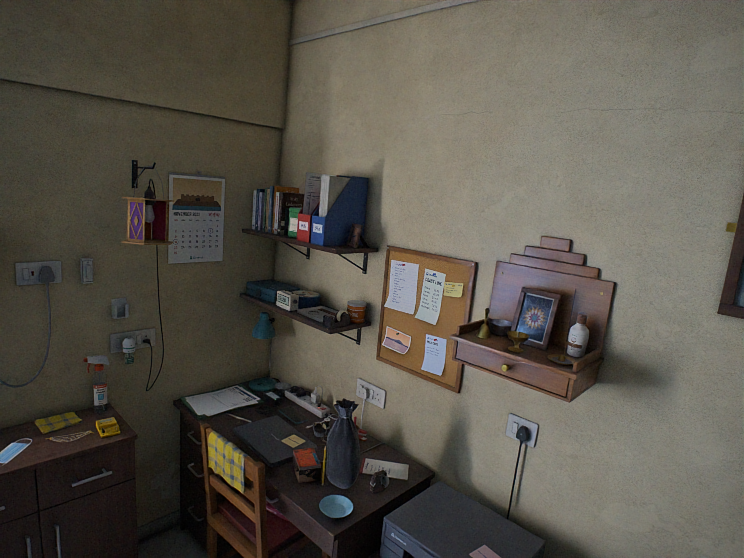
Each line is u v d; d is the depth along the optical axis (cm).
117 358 207.7
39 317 182.2
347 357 224.8
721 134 118.1
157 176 205.3
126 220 199.4
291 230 212.1
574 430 151.0
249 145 235.1
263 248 253.3
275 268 260.7
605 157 138.4
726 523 123.0
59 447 170.6
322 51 221.0
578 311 146.3
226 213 233.3
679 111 124.2
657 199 129.7
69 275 187.3
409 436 201.1
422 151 185.1
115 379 208.8
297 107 237.0
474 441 178.2
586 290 144.2
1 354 174.9
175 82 200.4
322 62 221.6
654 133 128.8
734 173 116.8
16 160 166.9
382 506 163.9
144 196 186.7
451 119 174.7
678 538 131.5
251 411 223.4
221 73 214.5
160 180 206.6
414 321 193.2
